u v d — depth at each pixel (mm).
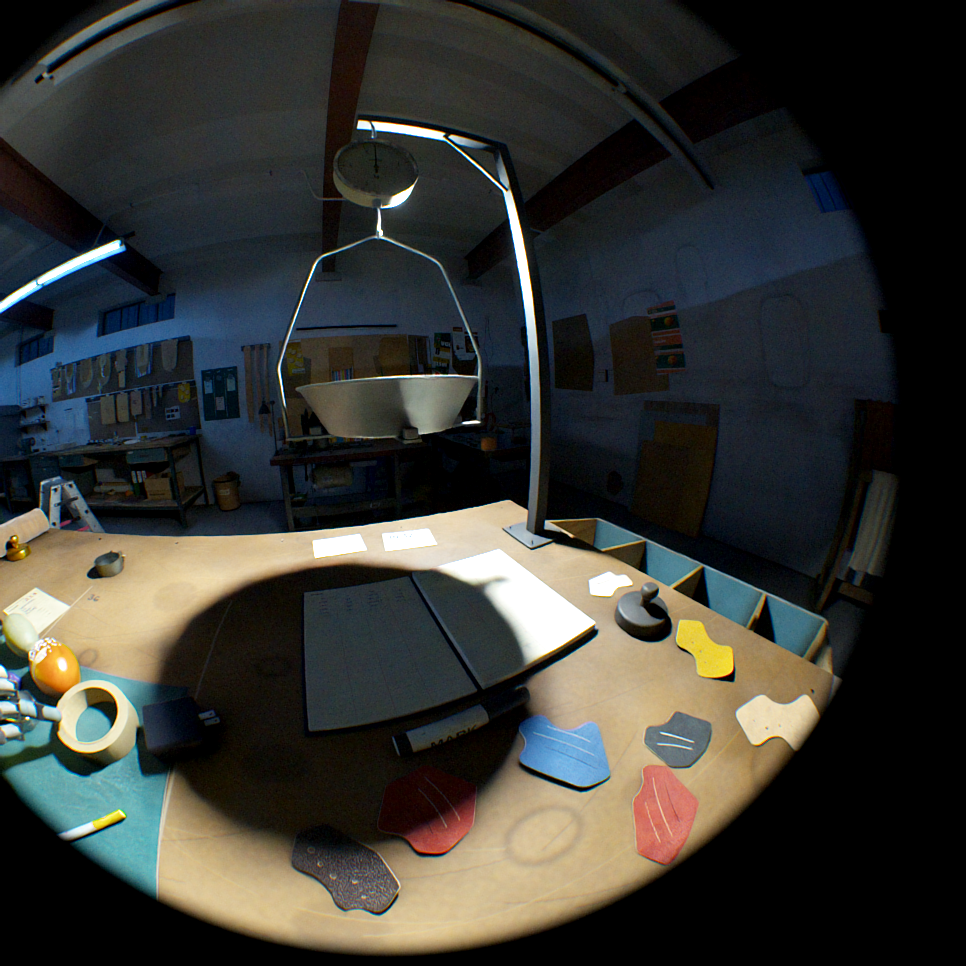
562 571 376
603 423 2494
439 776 116
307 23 397
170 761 87
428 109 1095
